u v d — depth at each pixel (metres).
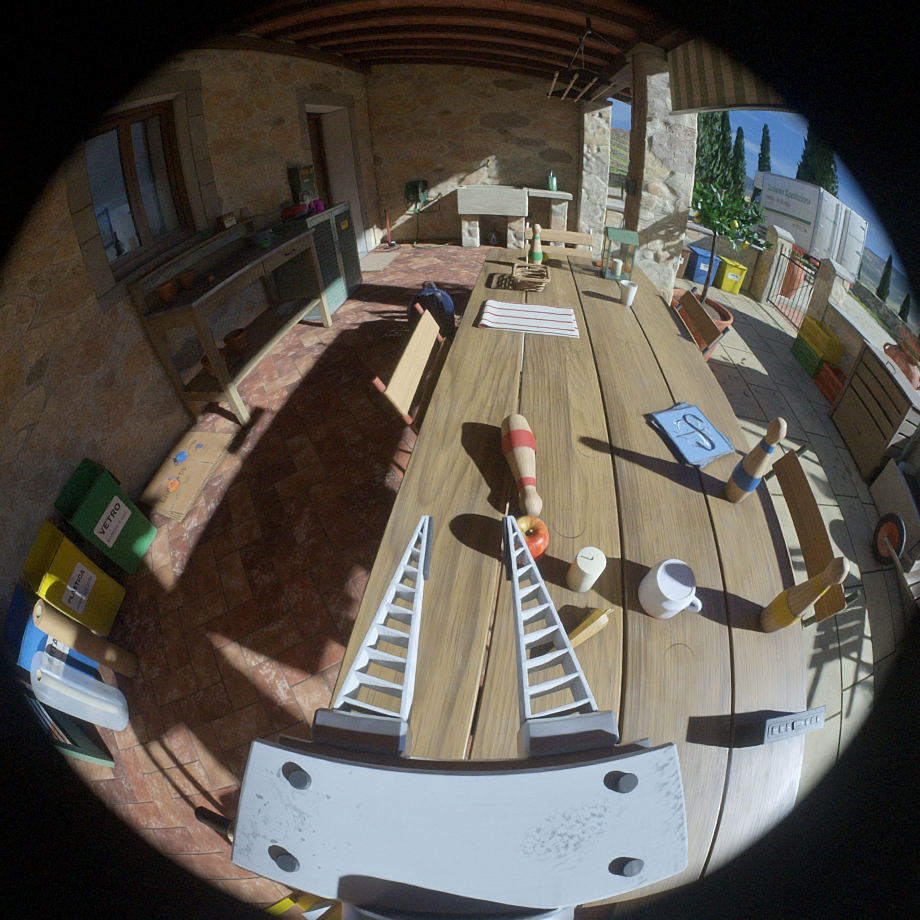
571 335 1.073
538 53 1.750
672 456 0.720
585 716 0.082
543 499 0.668
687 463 0.704
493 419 0.823
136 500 1.654
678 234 1.630
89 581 1.007
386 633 0.116
